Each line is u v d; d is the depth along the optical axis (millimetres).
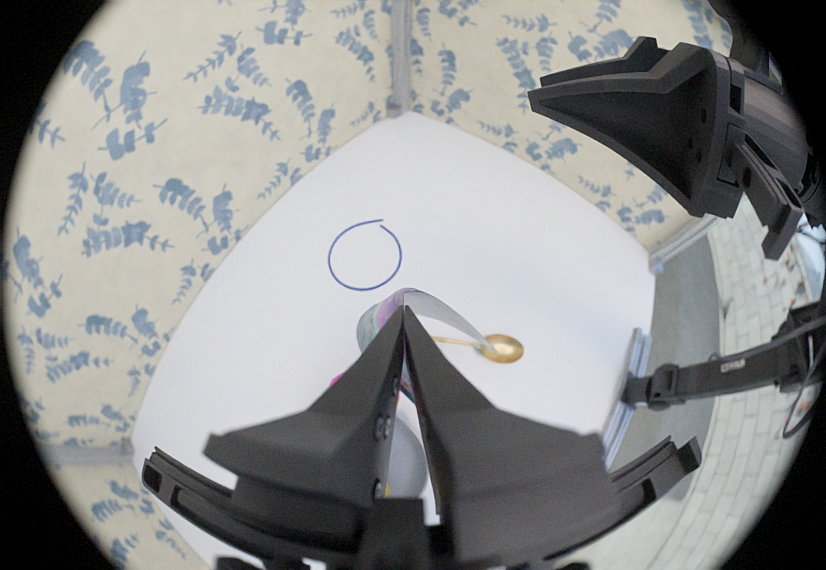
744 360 83
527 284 444
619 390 350
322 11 242
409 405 355
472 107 549
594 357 387
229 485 253
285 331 392
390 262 452
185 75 146
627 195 446
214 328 381
